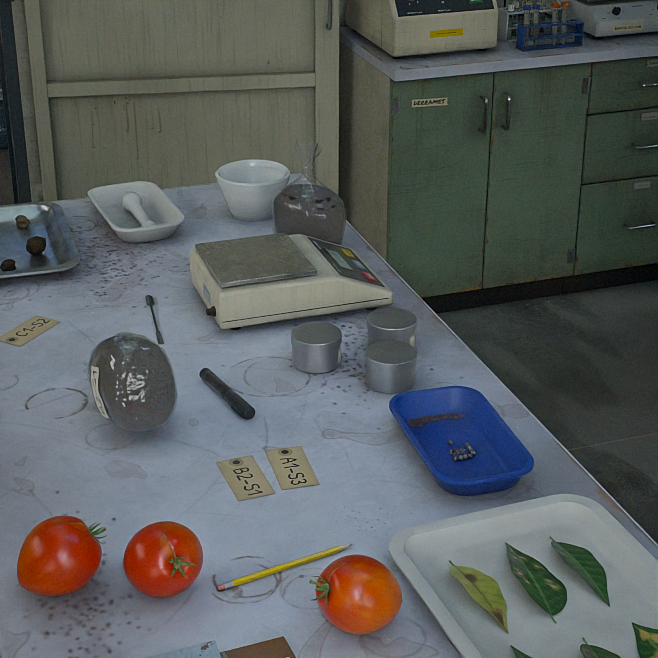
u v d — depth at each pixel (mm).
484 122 3878
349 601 1384
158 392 1741
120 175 4086
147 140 4051
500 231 4093
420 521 1618
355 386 1916
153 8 3885
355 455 1751
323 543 1578
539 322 4158
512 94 3910
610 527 1569
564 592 1486
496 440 1755
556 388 3783
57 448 1766
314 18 3955
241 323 2056
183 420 1831
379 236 4049
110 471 1717
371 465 1729
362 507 1644
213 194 2599
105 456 1749
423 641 1421
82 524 1481
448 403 1838
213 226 2453
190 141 4072
